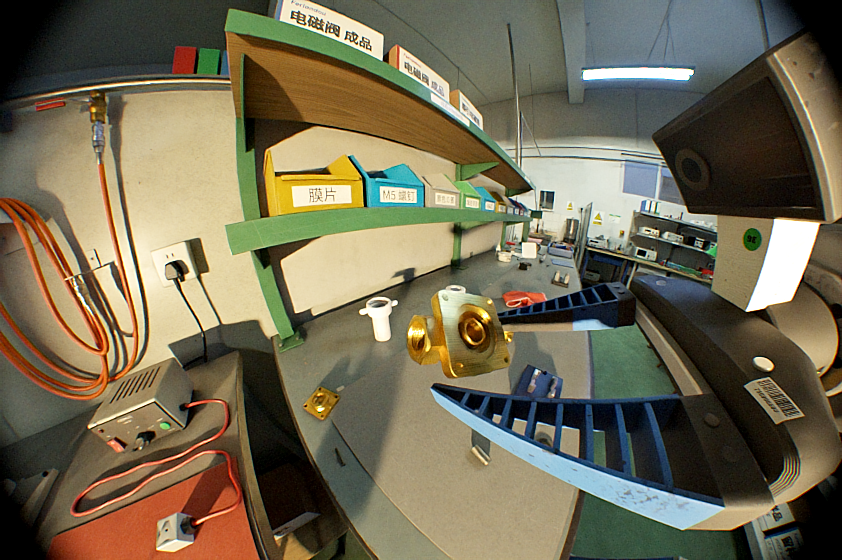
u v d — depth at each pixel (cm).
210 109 15.8
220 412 17.5
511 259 113.7
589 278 245.1
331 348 38.0
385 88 21.6
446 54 154.0
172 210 17.6
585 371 27.4
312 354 35.6
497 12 74.1
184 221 20.3
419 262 75.9
